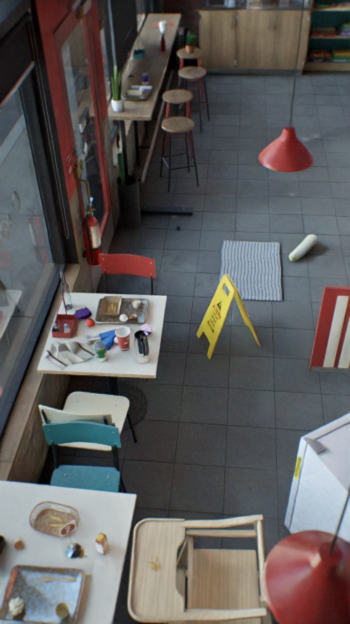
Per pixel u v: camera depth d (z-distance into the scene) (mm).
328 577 1095
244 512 3593
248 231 5761
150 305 3885
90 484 3245
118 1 5816
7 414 3430
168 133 7360
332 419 4083
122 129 5735
